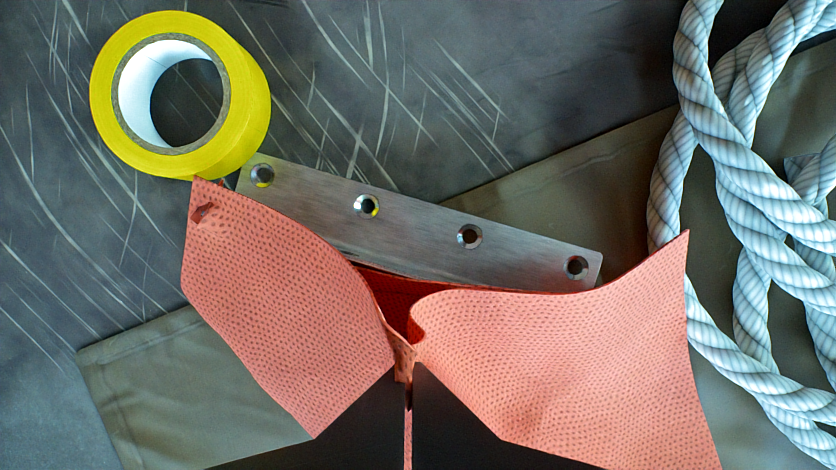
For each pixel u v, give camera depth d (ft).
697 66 0.537
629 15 0.600
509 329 0.534
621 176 0.604
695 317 0.570
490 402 0.592
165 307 0.620
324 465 0.259
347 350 0.496
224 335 0.571
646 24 0.601
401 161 0.610
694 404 0.618
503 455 0.273
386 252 0.600
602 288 0.466
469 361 0.569
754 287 0.576
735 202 0.549
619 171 0.604
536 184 0.605
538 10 0.599
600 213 0.607
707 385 0.621
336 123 0.607
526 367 0.580
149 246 0.615
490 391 0.591
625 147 0.602
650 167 0.604
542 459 0.269
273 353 0.549
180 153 0.540
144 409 0.620
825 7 0.561
